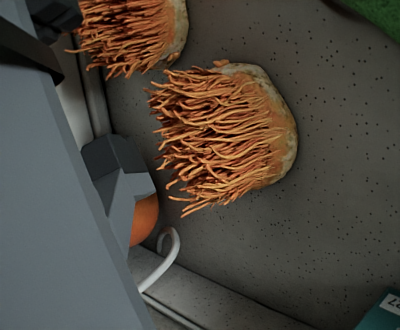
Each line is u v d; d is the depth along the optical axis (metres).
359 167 0.248
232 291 0.387
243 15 0.265
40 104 0.051
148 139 0.394
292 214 0.302
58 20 0.104
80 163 0.056
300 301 0.330
